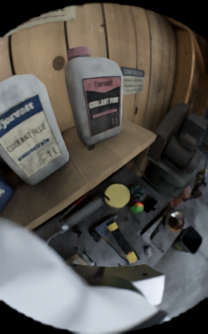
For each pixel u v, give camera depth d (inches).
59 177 7.24
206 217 39.68
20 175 5.27
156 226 16.99
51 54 4.44
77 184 6.79
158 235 16.43
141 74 11.96
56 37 2.90
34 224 5.38
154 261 12.96
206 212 41.79
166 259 31.94
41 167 6.10
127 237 17.19
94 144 8.99
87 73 4.29
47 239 17.07
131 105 16.14
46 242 15.11
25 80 2.53
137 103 16.85
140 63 10.26
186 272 21.46
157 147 19.38
